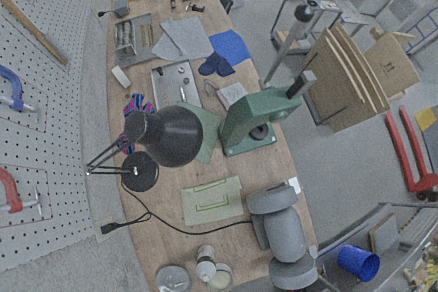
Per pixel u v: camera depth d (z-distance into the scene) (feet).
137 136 0.760
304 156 5.372
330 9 3.869
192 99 2.397
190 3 2.868
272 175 2.214
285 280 1.324
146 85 2.424
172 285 1.745
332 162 5.384
